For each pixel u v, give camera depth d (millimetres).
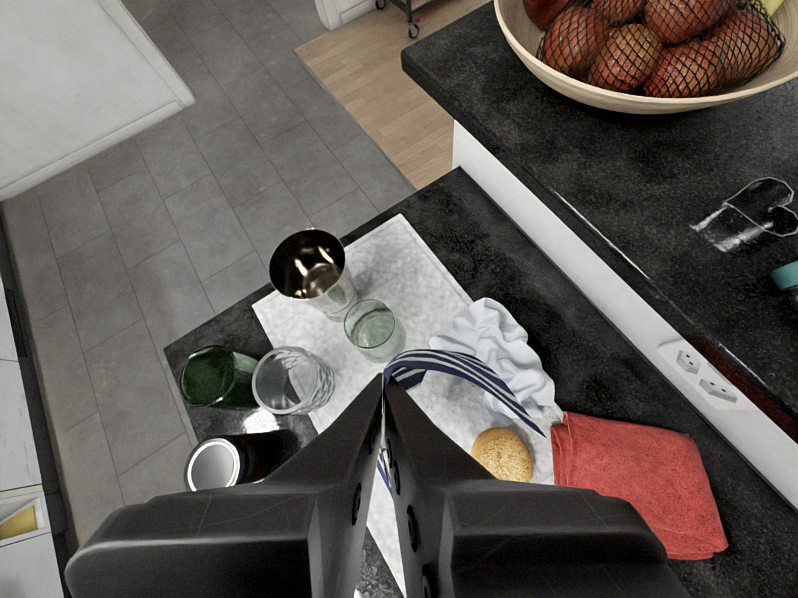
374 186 1699
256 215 1710
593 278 454
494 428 424
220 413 484
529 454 405
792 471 357
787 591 361
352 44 2101
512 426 438
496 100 378
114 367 1495
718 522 357
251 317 532
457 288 512
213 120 1985
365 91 1944
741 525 384
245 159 1851
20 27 1469
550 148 348
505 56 401
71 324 1594
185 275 1627
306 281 460
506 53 402
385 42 2077
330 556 56
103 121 1885
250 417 478
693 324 277
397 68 1985
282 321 521
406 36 2077
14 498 1153
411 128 1810
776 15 324
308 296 463
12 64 1541
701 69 266
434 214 565
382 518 416
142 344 1521
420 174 1698
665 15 261
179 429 1371
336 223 1644
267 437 466
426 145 1759
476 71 397
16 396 1345
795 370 255
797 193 304
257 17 2294
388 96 1911
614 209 316
